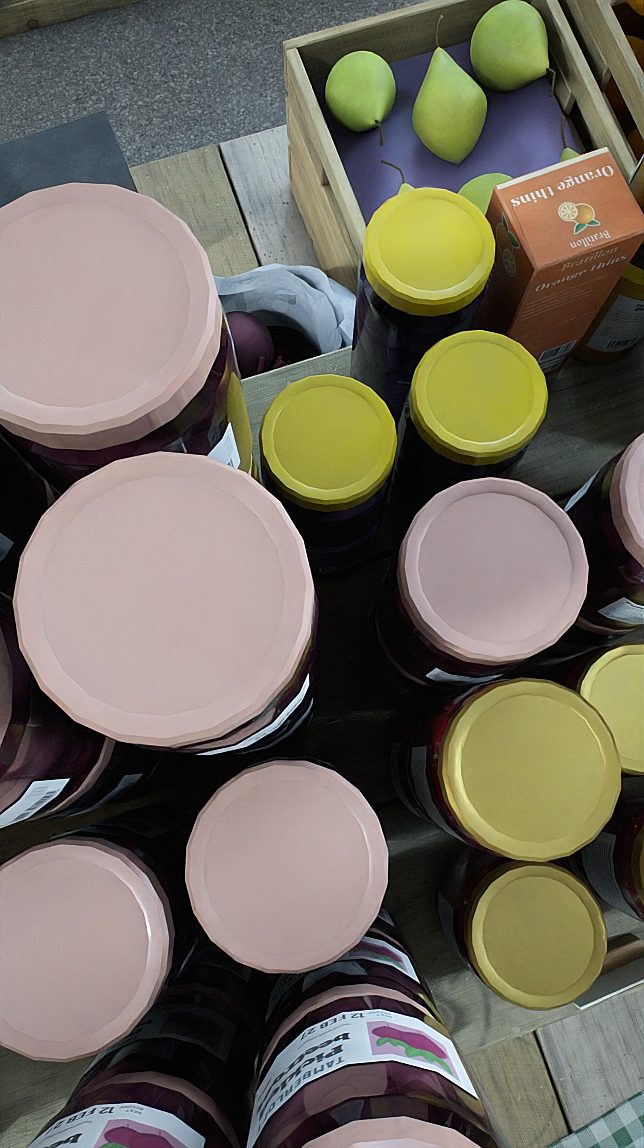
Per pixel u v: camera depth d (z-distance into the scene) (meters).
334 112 0.743
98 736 0.280
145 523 0.200
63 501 0.200
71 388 0.207
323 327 0.712
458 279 0.394
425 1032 0.246
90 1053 0.276
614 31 0.717
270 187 0.926
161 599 0.196
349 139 0.771
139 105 1.674
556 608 0.309
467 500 0.317
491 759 0.305
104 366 0.209
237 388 0.257
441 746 0.311
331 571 0.499
